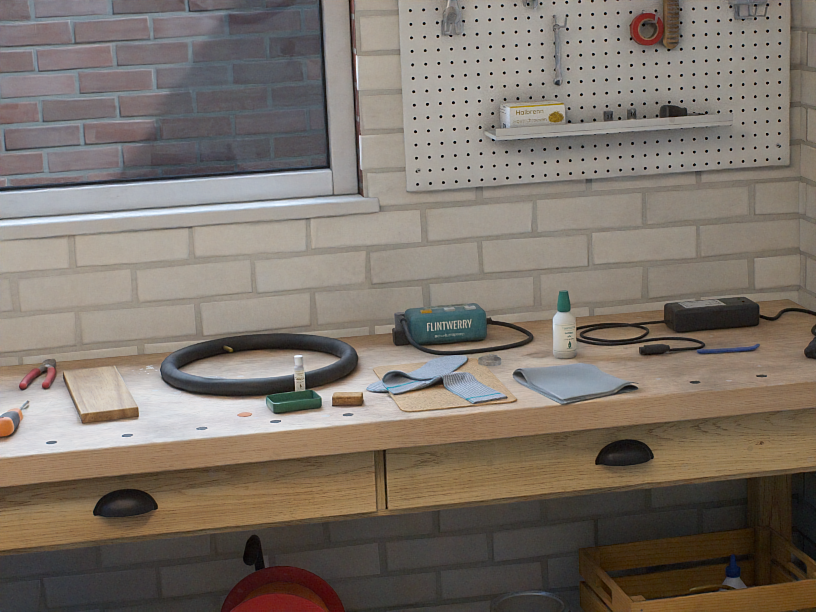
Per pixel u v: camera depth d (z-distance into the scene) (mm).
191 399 2995
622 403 2890
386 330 3414
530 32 3320
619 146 3401
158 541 3419
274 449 2793
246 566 3463
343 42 3335
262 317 3362
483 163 3357
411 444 2835
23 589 3387
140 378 3149
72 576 3400
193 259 3316
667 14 3342
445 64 3302
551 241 3441
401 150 3347
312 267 3361
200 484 2840
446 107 3320
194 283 3324
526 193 3412
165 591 3441
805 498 3615
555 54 3322
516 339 3316
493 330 3395
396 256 3387
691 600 3146
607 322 3421
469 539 3543
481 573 3563
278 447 2794
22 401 3028
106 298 3299
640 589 3446
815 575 3215
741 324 3327
